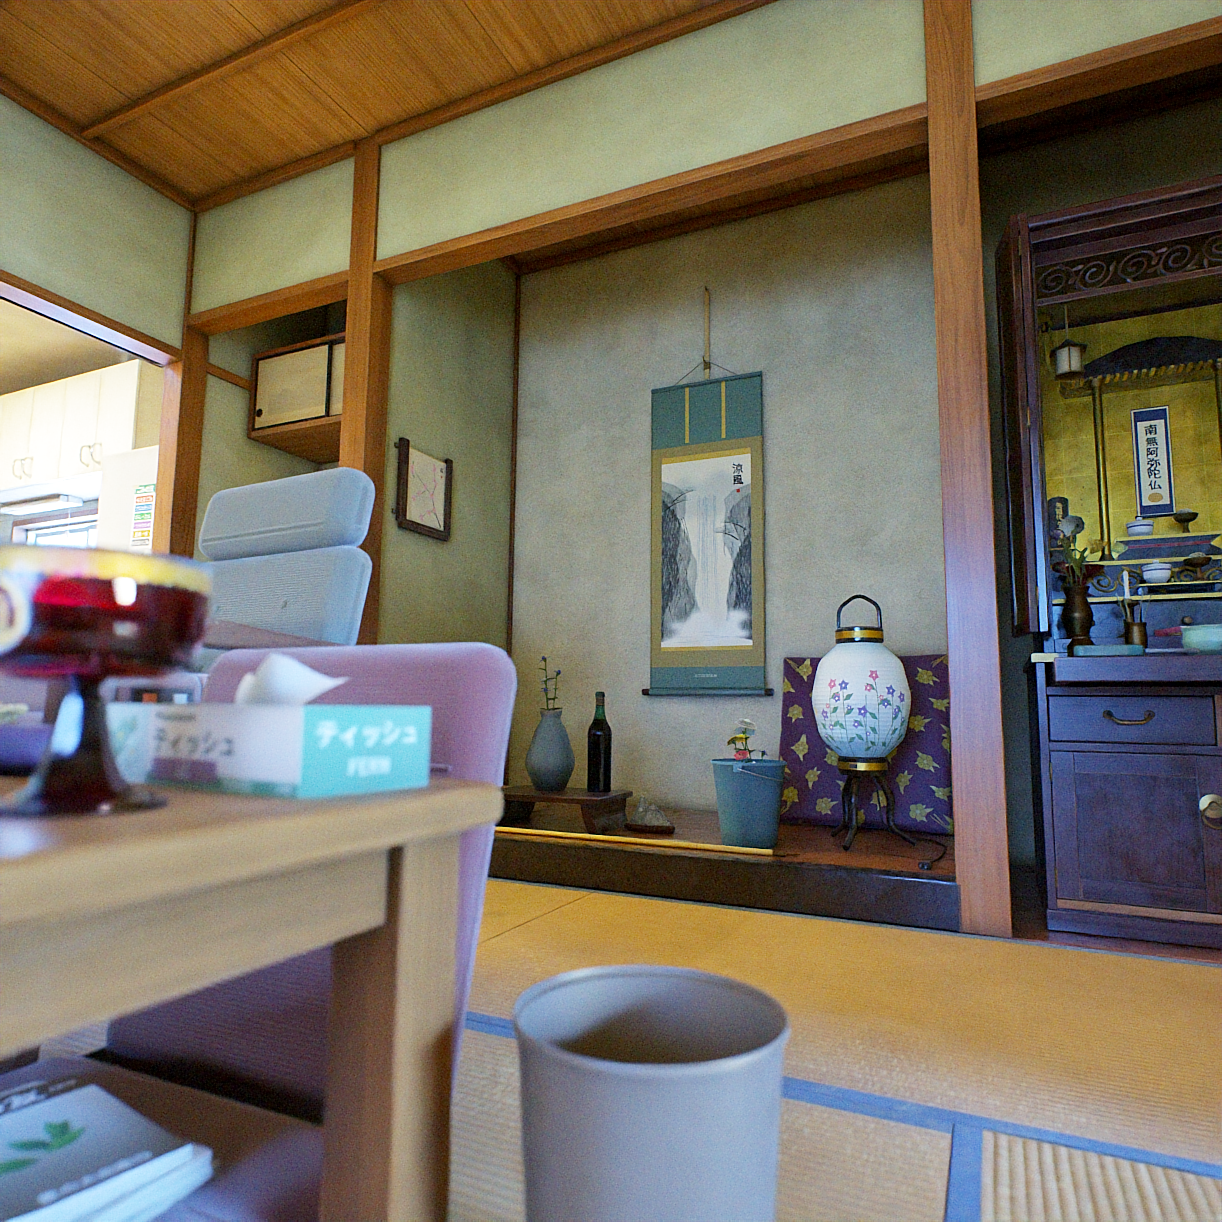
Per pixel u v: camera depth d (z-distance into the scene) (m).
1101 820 1.883
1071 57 1.997
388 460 2.983
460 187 2.803
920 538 2.965
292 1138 0.750
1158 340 2.289
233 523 1.789
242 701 0.683
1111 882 1.856
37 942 0.384
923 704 2.794
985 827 1.882
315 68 2.685
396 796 0.567
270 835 0.448
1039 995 1.471
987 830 1.880
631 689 3.395
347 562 1.613
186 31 2.541
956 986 1.514
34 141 2.845
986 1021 1.344
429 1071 0.617
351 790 0.579
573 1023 0.715
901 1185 0.875
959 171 2.068
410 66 2.669
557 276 3.782
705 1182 0.540
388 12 2.463
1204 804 1.795
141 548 3.680
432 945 0.626
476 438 3.510
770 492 3.228
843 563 3.074
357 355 2.905
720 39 2.425
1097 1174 0.900
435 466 3.214
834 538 3.099
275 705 0.616
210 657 1.713
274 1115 0.801
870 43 2.223
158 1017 0.953
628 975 0.744
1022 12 2.059
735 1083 0.552
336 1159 0.601
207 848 0.412
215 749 0.592
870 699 2.332
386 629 2.937
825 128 2.252
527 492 3.725
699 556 3.293
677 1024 0.730
